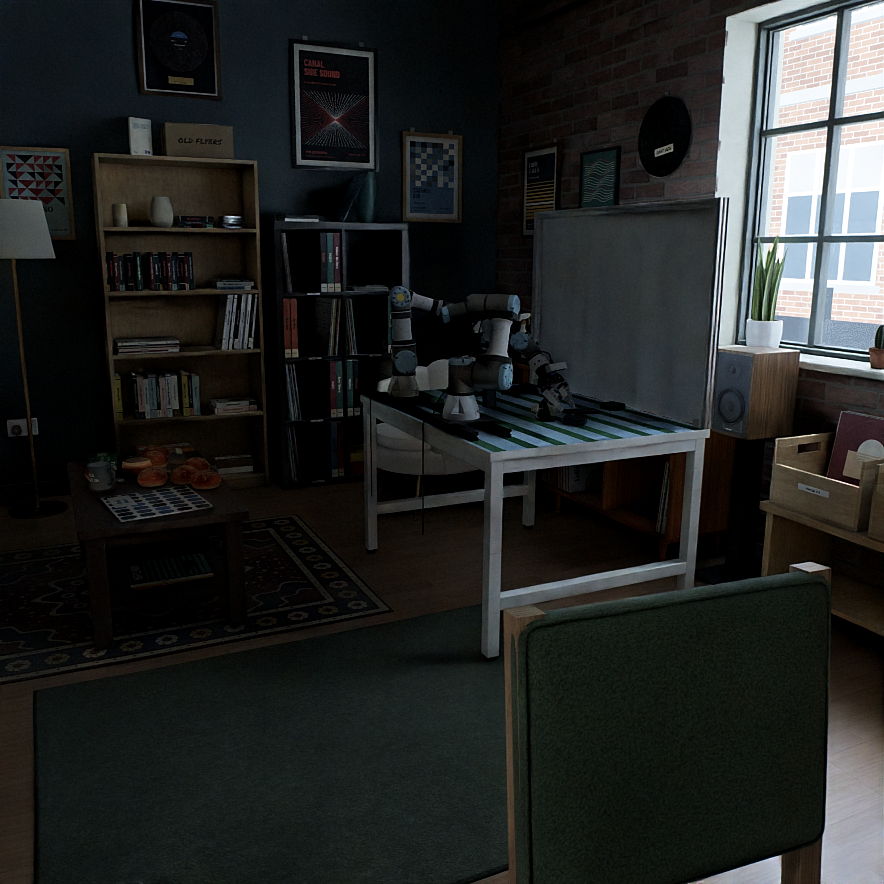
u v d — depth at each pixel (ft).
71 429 14.611
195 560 10.165
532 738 2.851
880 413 9.758
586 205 14.544
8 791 6.541
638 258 10.308
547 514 13.844
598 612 2.910
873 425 9.516
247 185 14.615
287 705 7.855
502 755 7.083
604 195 14.060
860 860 5.834
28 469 14.428
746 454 10.497
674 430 9.299
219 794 6.527
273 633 9.371
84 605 10.056
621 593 10.590
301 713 7.719
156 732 7.377
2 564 11.355
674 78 12.341
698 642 3.010
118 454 14.046
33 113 13.388
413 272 16.878
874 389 9.802
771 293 11.403
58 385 14.376
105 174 13.962
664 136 12.547
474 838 6.055
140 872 5.671
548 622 2.836
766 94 11.714
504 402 11.022
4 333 13.844
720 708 3.079
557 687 2.847
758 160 11.944
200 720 7.580
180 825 6.159
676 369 9.837
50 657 8.733
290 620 9.702
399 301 10.068
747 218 12.078
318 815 6.295
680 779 3.060
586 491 13.470
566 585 8.982
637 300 10.395
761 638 3.121
